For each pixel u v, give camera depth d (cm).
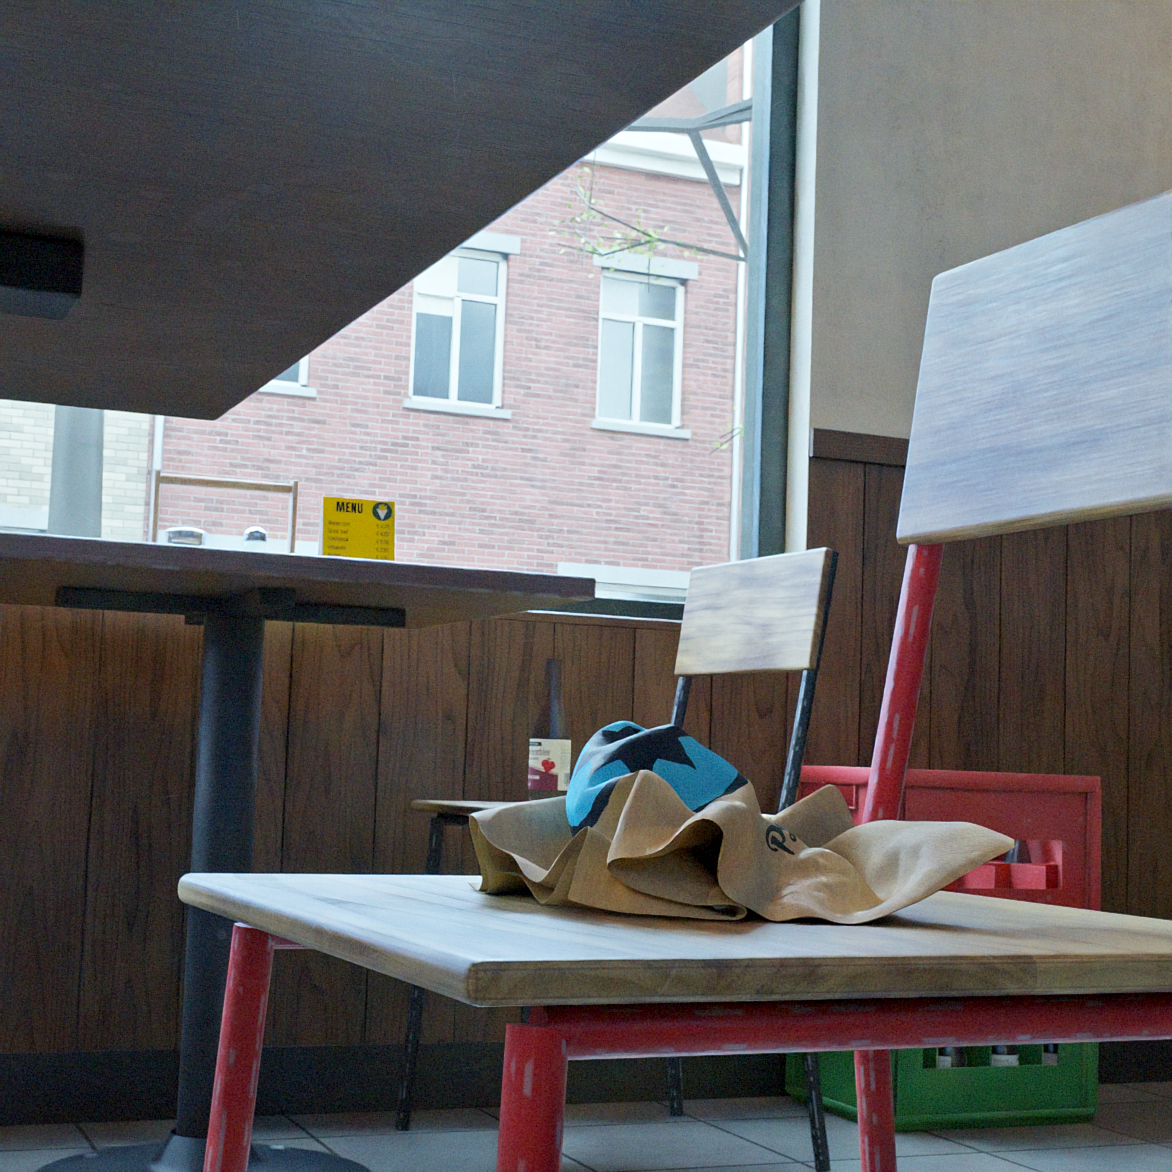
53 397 104.9
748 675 315.0
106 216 68.6
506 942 65.0
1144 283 96.9
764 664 266.1
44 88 55.4
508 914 76.7
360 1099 284.1
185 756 278.1
